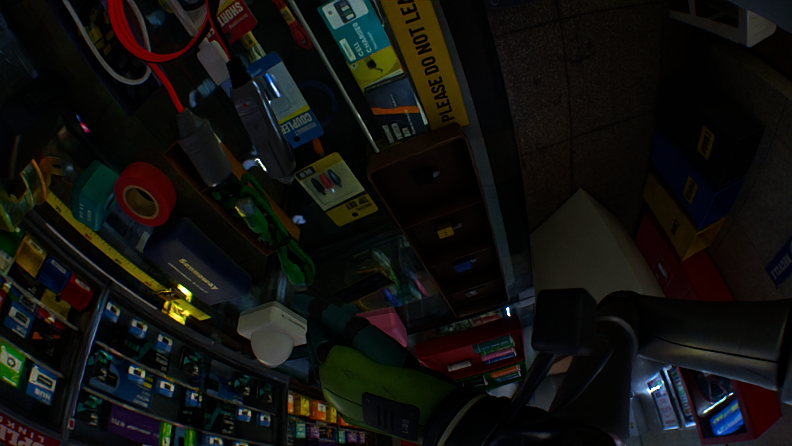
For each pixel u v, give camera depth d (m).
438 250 0.298
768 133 0.658
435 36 0.158
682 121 1.045
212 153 0.172
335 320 0.216
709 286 1.235
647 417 2.531
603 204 1.730
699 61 0.940
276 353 0.320
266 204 0.223
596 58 1.039
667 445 1.969
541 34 0.974
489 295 0.378
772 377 0.112
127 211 0.196
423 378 0.179
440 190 0.244
